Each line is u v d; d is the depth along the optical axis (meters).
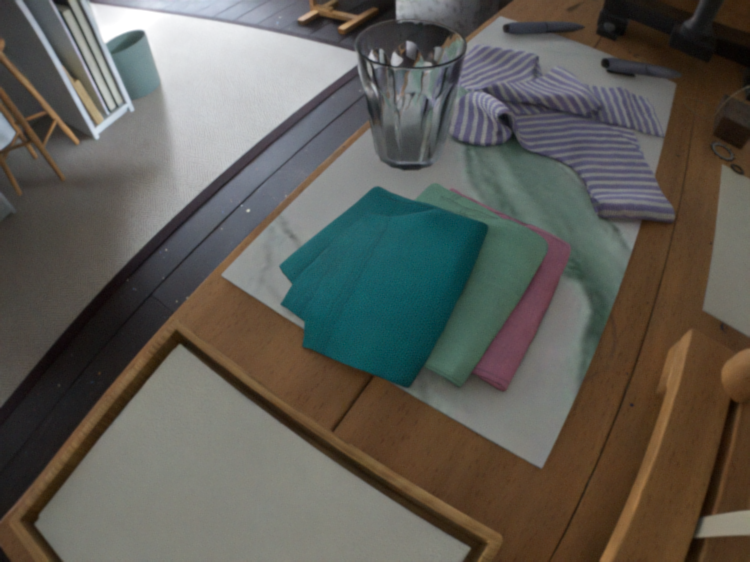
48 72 1.592
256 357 0.290
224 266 0.330
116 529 0.206
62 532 0.202
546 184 0.364
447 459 0.252
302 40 2.218
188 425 0.241
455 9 1.913
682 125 0.423
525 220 0.343
